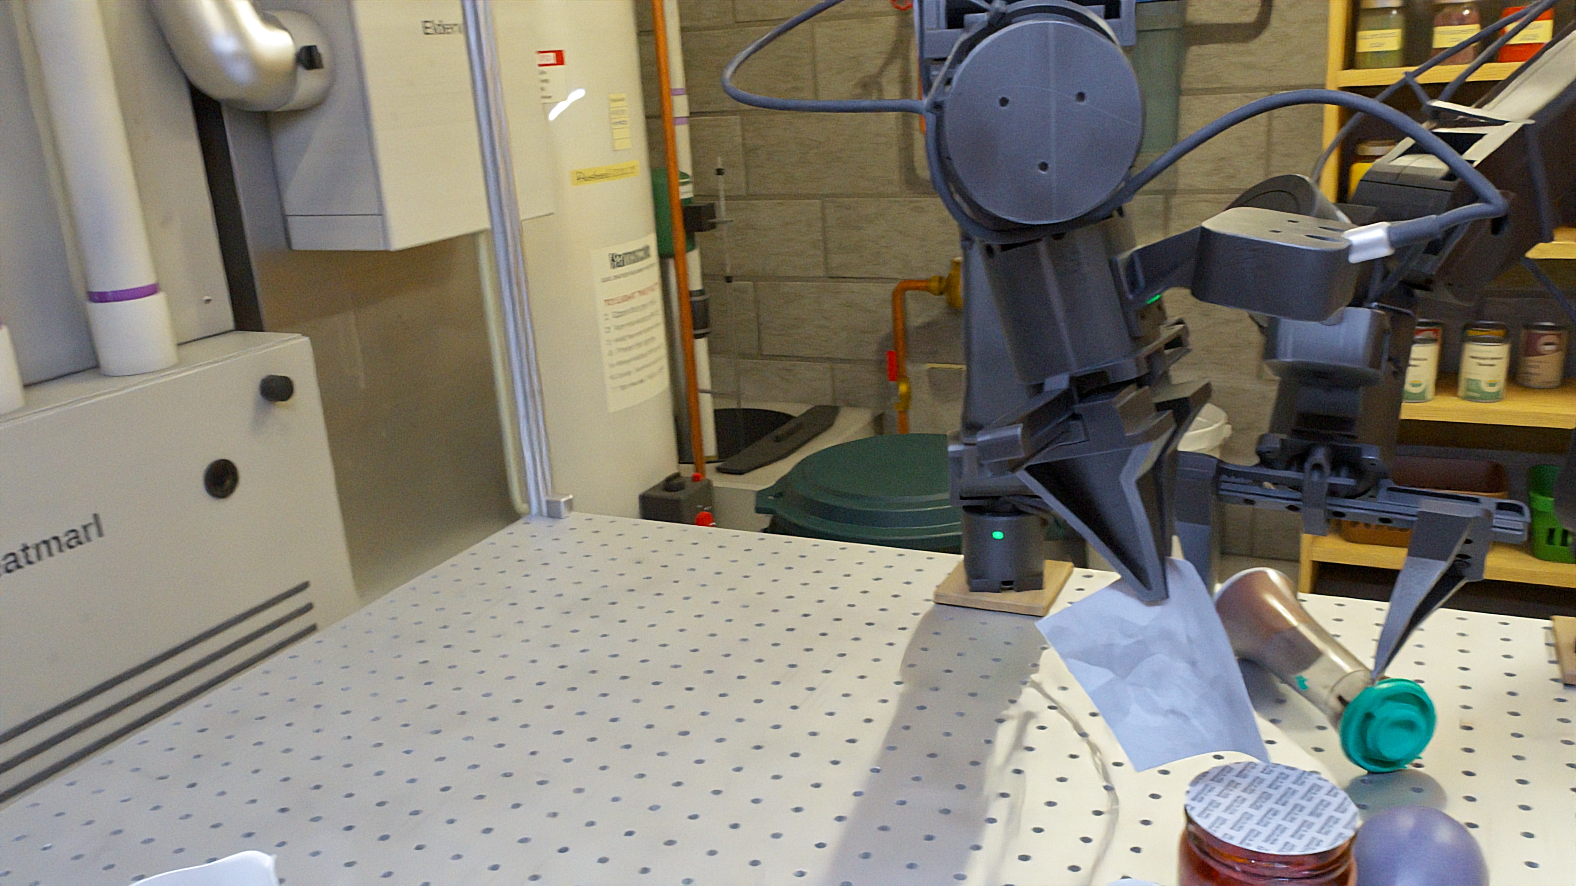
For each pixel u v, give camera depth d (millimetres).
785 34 2989
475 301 1776
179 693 1234
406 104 1409
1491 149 601
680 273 2324
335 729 818
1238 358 2743
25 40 1166
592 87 2061
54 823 732
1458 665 799
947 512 1946
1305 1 2485
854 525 1969
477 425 1800
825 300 3147
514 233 1115
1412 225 406
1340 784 684
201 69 1275
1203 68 2604
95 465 1138
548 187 1644
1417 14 2408
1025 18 419
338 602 1411
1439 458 2574
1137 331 459
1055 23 387
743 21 3026
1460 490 2569
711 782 729
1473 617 860
